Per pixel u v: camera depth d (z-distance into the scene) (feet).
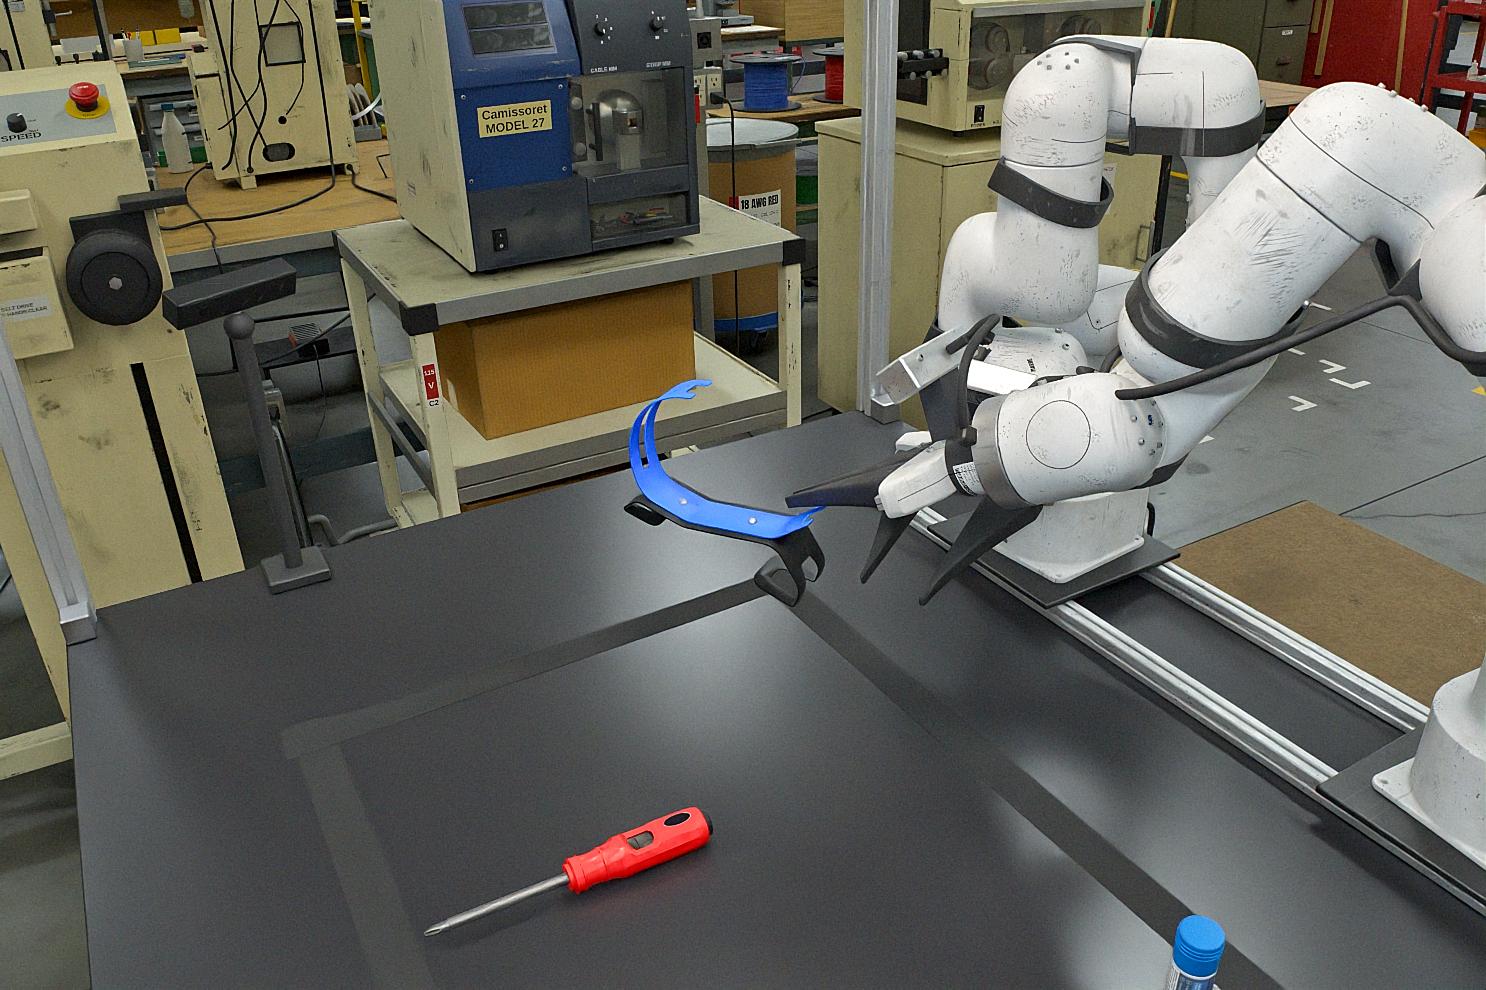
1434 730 2.541
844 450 4.642
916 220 9.156
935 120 8.943
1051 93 2.725
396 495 8.760
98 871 2.671
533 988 2.362
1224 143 2.825
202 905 2.575
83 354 5.488
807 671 3.325
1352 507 9.410
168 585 6.138
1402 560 8.610
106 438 5.691
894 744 3.027
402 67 6.873
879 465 2.808
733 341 13.329
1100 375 2.345
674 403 7.673
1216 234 2.119
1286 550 8.794
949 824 2.758
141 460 5.817
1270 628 3.331
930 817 2.781
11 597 8.680
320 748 3.064
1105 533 3.599
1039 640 3.429
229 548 6.226
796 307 7.550
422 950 2.455
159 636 3.562
